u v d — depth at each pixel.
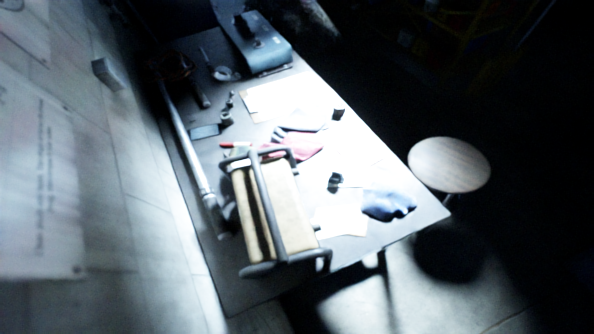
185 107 1.132
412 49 2.337
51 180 0.398
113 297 0.392
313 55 2.501
